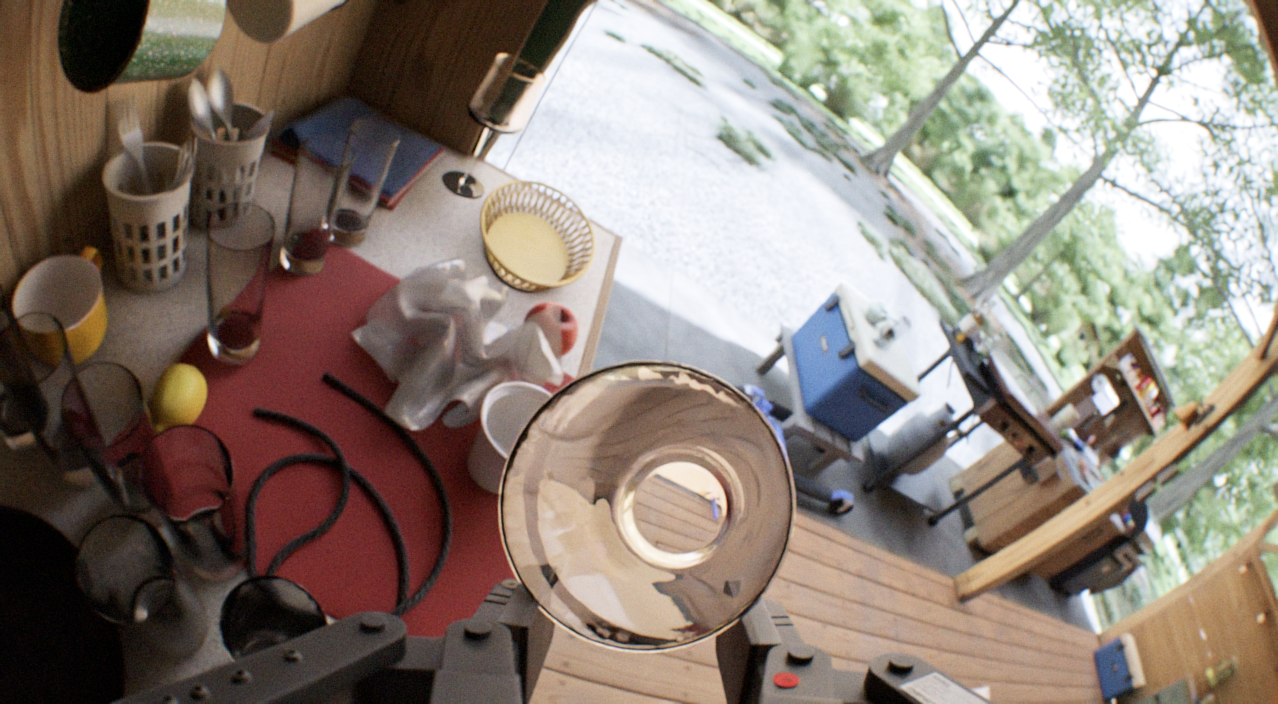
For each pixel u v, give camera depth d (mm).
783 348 2650
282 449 422
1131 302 34090
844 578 2049
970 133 49025
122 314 389
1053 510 2431
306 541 377
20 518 209
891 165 13941
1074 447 2685
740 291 3308
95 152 332
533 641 97
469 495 501
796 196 5914
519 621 93
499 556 473
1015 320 13786
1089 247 16738
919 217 13421
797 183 6443
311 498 410
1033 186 43566
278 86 619
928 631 2082
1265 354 1100
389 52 796
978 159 46450
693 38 12478
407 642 84
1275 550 1718
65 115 268
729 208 4267
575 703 1198
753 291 3421
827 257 4925
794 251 4453
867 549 2266
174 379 349
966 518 3066
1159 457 1581
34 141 243
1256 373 1143
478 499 503
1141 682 2347
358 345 543
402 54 797
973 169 46146
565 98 4083
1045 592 3112
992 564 2286
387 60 806
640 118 4717
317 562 376
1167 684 2194
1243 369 1225
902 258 6873
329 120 713
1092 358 37843
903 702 63
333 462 437
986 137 46180
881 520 2487
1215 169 4299
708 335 2748
